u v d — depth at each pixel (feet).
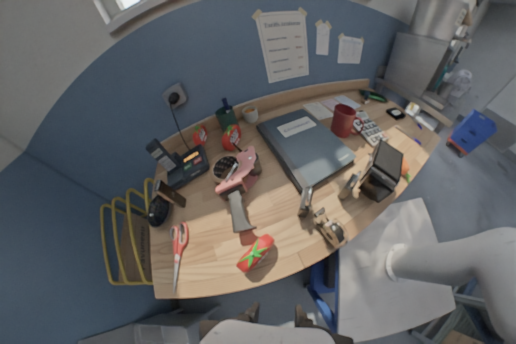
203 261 0.843
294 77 1.685
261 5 0.813
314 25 1.087
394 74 1.592
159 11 0.549
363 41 1.317
